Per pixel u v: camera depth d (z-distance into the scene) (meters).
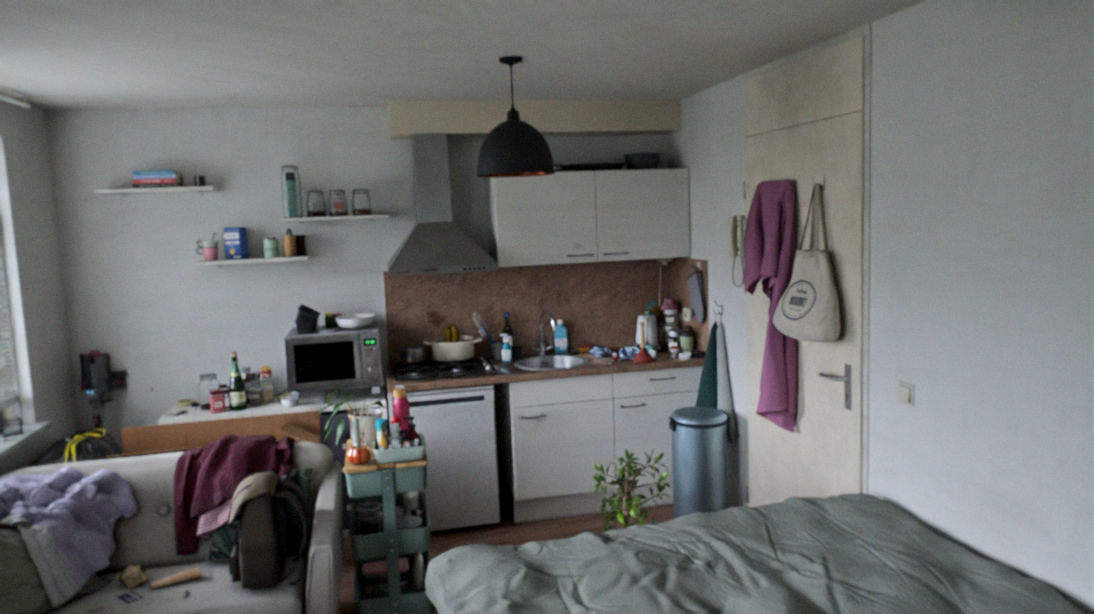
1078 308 2.115
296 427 3.954
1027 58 2.226
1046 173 2.188
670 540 2.622
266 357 4.522
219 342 4.456
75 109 4.173
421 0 2.372
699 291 4.522
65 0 2.230
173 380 4.420
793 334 3.265
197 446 3.882
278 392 4.557
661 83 4.088
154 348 4.381
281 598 2.792
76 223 4.228
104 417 4.358
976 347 2.486
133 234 4.298
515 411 4.298
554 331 4.660
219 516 3.123
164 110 4.271
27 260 3.819
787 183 3.430
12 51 2.817
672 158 4.881
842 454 3.224
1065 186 2.130
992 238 2.394
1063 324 2.164
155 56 2.989
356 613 3.477
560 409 4.356
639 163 4.632
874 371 3.010
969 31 2.432
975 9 2.403
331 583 2.819
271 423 3.949
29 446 3.713
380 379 4.219
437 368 4.505
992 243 2.395
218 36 2.717
